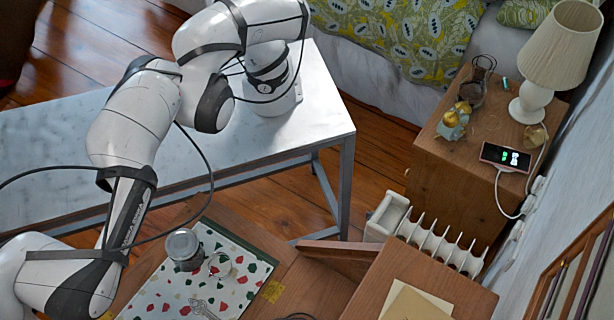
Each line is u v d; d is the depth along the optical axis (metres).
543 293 0.659
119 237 0.799
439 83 2.091
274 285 1.239
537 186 1.438
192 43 0.976
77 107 1.476
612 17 2.550
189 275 1.249
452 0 1.881
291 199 2.222
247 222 1.329
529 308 0.691
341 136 1.446
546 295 0.654
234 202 2.211
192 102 0.969
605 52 1.866
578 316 0.455
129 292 1.228
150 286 1.234
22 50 2.514
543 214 1.194
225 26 1.024
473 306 0.937
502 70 1.944
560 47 1.382
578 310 0.464
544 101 1.593
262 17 1.124
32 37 2.600
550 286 0.658
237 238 1.304
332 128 1.449
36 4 2.657
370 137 2.406
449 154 1.618
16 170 1.362
